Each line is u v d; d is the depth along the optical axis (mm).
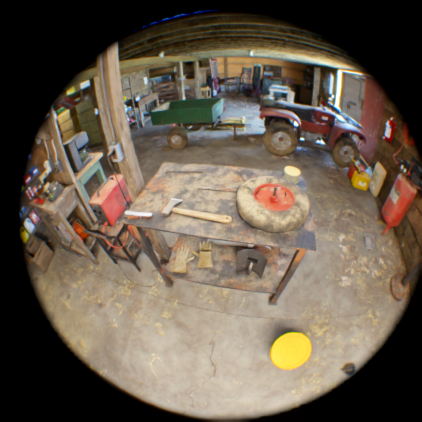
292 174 1071
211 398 832
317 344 1095
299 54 2723
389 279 1356
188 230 888
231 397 839
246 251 1226
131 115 4651
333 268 1588
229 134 3774
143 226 911
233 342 1199
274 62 6468
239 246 1564
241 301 1450
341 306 1298
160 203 1027
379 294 1273
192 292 1515
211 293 1509
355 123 2484
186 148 3363
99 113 2129
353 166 2508
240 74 7330
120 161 978
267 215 822
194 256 1506
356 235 1842
